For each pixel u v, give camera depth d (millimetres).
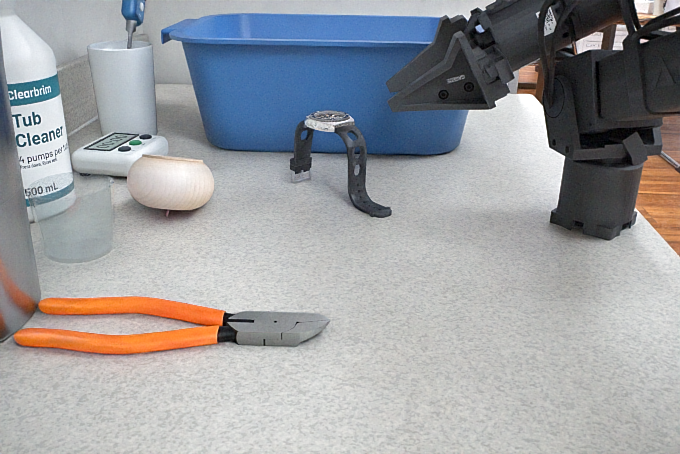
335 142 721
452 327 408
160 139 688
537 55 543
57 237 521
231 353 379
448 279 466
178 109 911
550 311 428
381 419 329
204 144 759
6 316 380
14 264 381
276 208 583
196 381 355
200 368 366
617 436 319
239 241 519
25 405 334
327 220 560
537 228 551
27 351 377
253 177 657
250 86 690
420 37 879
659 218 2955
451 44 511
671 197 3204
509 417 332
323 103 697
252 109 704
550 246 519
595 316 422
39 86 512
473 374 364
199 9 1038
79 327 402
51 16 765
